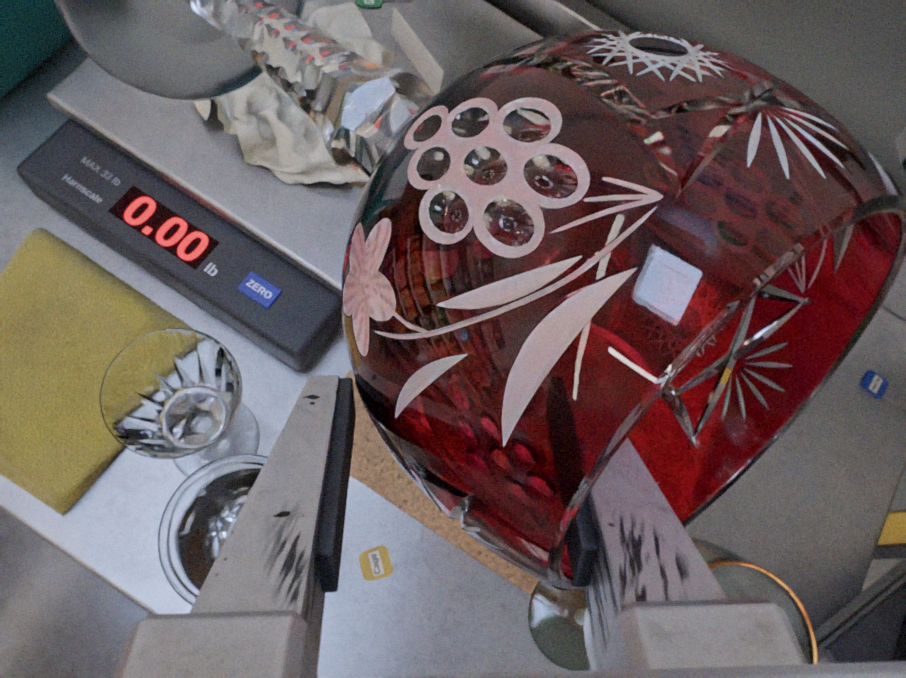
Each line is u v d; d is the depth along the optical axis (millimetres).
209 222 526
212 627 69
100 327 524
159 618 70
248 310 509
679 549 81
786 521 576
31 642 1232
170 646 68
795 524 577
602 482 90
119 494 502
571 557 91
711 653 68
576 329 74
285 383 547
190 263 513
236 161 522
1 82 572
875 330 651
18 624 1237
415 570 517
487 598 519
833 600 561
